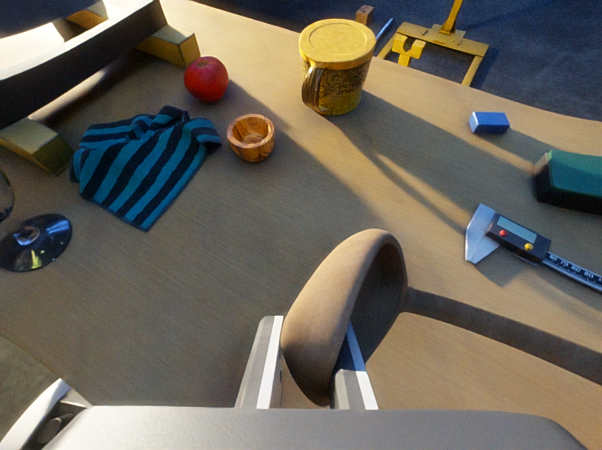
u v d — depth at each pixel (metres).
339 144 0.437
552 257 0.338
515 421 0.060
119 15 0.465
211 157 0.430
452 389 0.281
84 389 0.287
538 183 0.388
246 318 0.317
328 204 0.386
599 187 0.353
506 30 1.968
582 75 1.709
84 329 0.315
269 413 0.061
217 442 0.055
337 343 0.094
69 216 0.385
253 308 0.322
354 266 0.108
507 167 0.410
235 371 0.293
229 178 0.410
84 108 0.489
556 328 0.306
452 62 1.813
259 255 0.352
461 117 0.459
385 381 0.286
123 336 0.311
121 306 0.326
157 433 0.057
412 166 0.414
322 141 0.441
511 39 1.917
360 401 0.078
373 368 0.291
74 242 0.366
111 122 0.465
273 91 0.498
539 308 0.316
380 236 0.122
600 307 0.317
